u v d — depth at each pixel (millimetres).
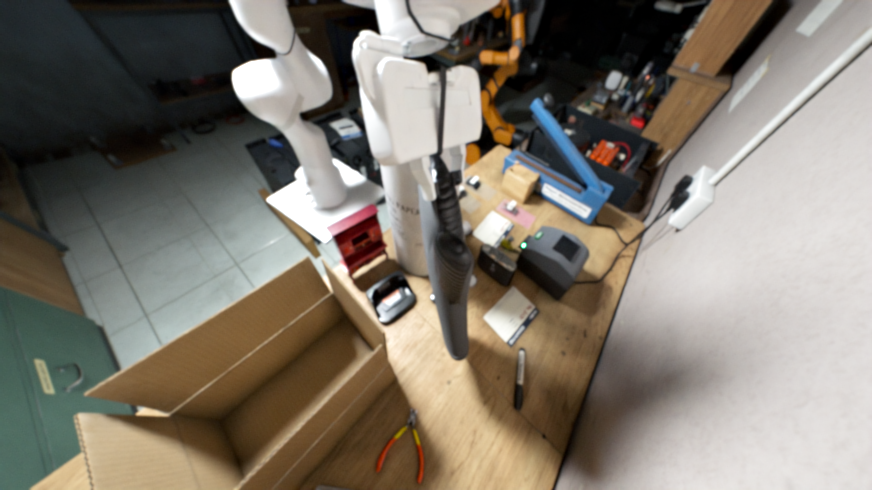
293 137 715
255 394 516
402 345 610
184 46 2281
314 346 582
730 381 289
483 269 760
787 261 316
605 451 419
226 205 1955
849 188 304
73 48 1918
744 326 315
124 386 335
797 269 298
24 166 1947
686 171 944
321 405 327
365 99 210
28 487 729
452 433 518
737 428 254
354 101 3174
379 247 686
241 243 1770
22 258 1277
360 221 583
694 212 622
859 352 209
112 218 1771
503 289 736
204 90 2282
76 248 1615
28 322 1054
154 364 349
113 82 2101
